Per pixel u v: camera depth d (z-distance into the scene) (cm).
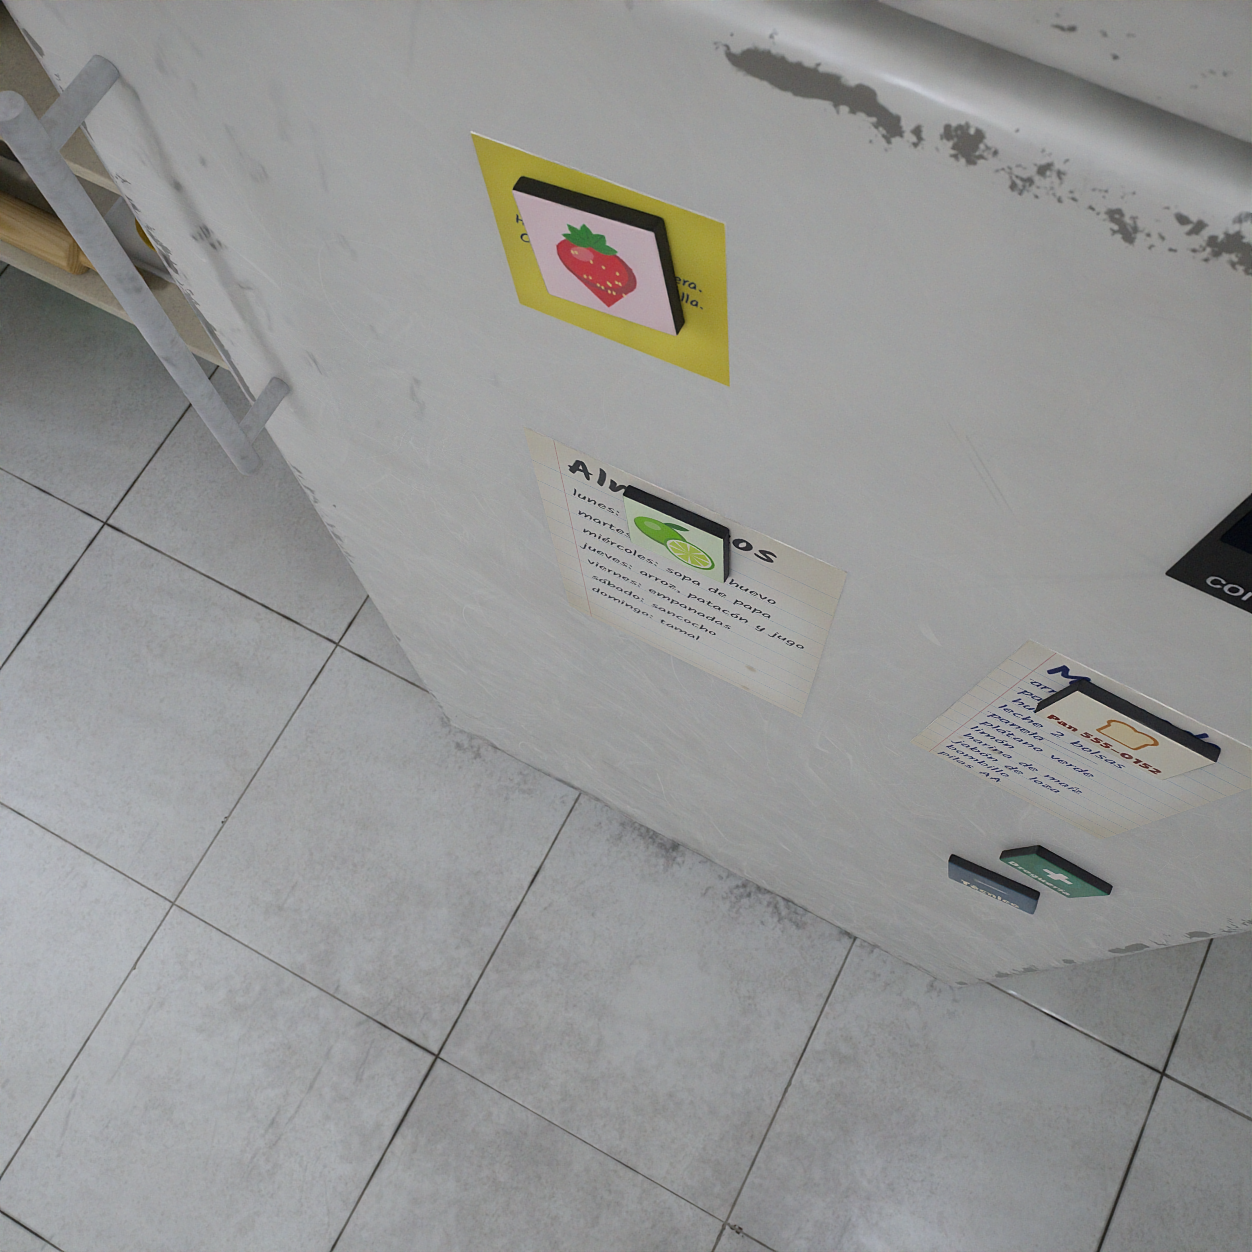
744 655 60.2
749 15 25.2
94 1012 127.7
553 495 53.7
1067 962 84.3
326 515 76.2
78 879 132.3
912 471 37.2
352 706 138.2
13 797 135.5
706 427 41.2
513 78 30.1
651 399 41.4
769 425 39.0
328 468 67.1
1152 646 39.4
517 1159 122.3
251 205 43.3
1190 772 46.4
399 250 40.9
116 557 144.8
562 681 84.5
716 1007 126.7
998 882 72.5
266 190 41.7
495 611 76.6
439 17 29.4
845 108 25.6
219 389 152.1
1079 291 27.0
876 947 118.1
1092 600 38.7
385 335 47.6
